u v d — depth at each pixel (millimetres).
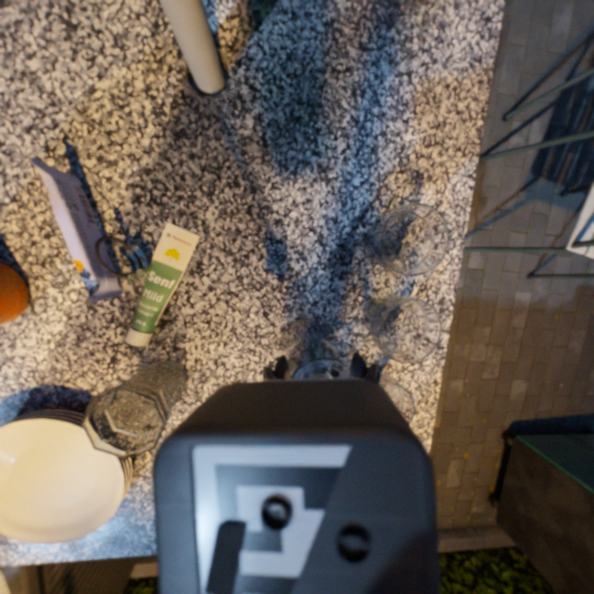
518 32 1035
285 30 301
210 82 294
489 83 339
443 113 339
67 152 297
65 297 323
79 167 301
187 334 349
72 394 345
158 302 318
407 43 319
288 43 304
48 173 254
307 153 327
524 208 1168
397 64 322
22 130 288
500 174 1127
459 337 1243
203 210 324
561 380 1359
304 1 299
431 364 401
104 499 345
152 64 292
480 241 1170
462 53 329
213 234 331
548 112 1105
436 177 352
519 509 1226
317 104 319
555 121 1116
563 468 1057
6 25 271
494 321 1250
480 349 1268
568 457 1125
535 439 1236
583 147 1151
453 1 317
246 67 303
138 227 319
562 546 1044
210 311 347
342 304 367
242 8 293
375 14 309
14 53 276
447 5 317
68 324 329
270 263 346
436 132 342
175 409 365
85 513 346
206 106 305
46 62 280
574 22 1054
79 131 295
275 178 328
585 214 727
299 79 312
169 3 204
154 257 320
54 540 338
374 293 370
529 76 1070
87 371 342
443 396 1290
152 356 348
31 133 290
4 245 305
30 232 306
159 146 307
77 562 768
